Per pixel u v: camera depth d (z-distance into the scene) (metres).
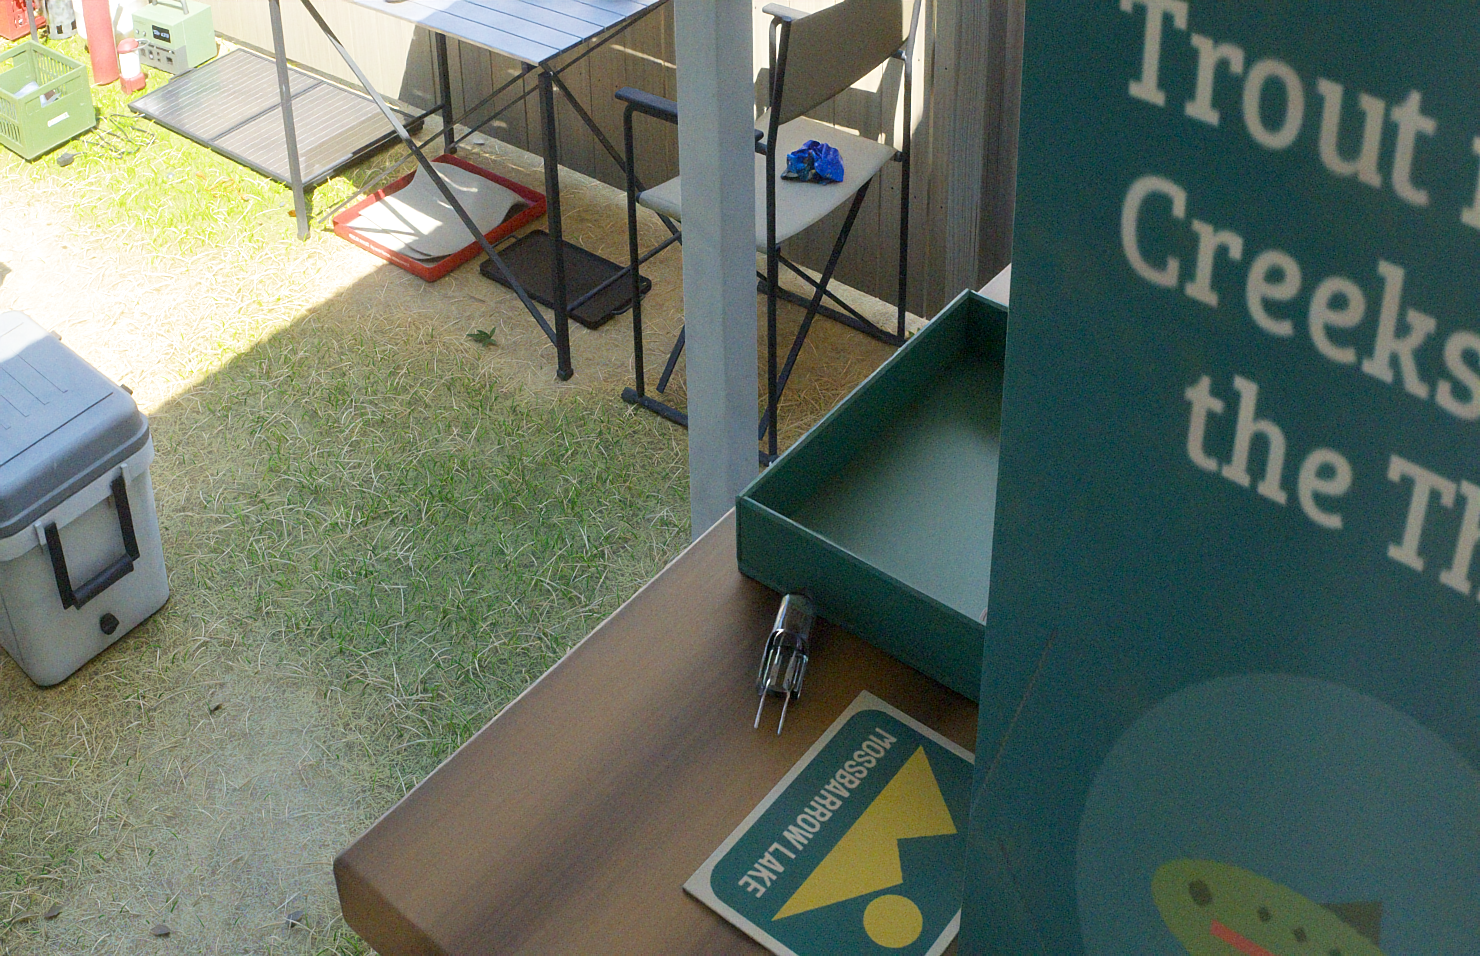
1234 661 0.225
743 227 2.486
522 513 3.460
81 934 2.588
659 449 3.615
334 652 3.134
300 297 4.216
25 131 4.954
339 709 3.011
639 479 3.532
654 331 4.003
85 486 2.958
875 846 0.372
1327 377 0.197
